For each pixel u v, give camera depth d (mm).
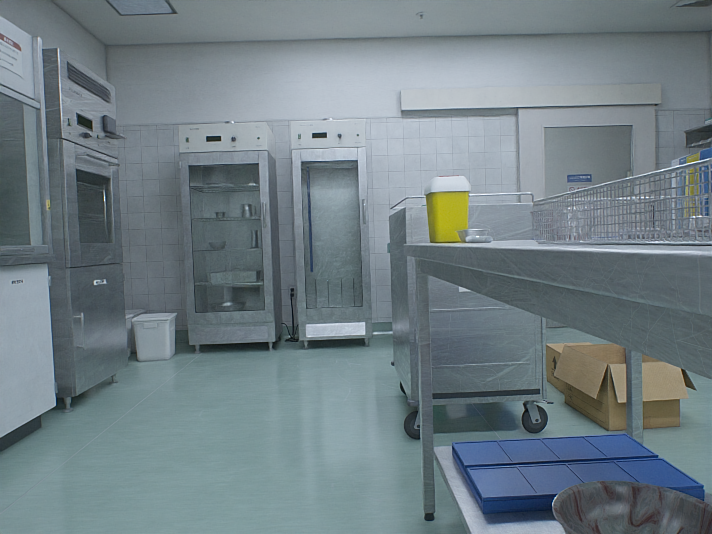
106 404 3146
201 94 5102
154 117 5098
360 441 2428
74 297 2999
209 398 3204
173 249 5153
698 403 2774
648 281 351
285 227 5173
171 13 4411
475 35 5142
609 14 4737
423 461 1705
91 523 1768
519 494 1307
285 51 5107
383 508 1808
